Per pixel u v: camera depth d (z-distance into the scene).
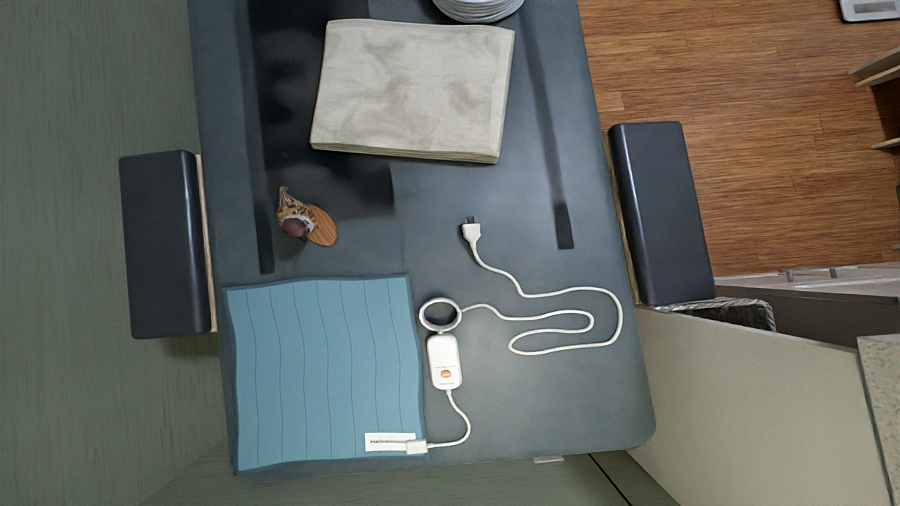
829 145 1.169
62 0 0.687
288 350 0.495
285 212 0.420
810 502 0.338
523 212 0.518
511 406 0.495
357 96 0.493
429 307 0.505
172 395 0.812
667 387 0.543
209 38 0.538
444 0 0.503
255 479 0.489
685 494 0.537
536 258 0.512
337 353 0.495
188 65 1.045
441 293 0.507
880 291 0.587
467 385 0.497
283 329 0.498
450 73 0.493
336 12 0.541
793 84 1.186
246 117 0.527
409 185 0.520
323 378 0.492
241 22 0.539
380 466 0.490
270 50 0.536
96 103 0.727
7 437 0.509
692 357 0.476
